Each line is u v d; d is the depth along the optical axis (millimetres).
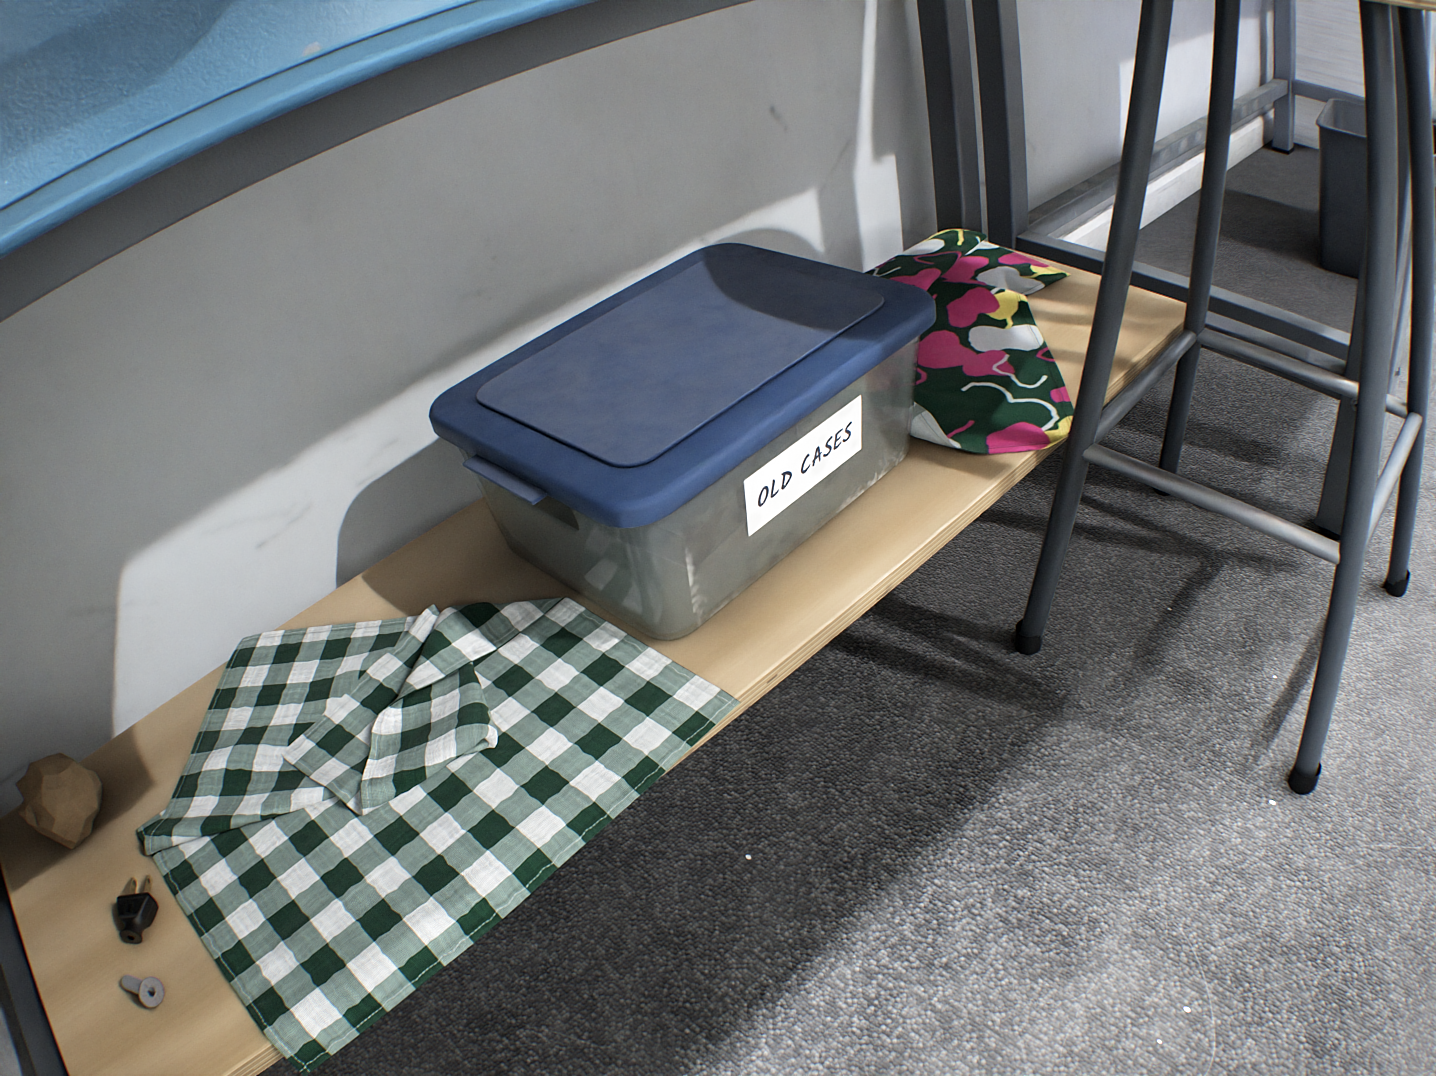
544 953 748
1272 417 1124
